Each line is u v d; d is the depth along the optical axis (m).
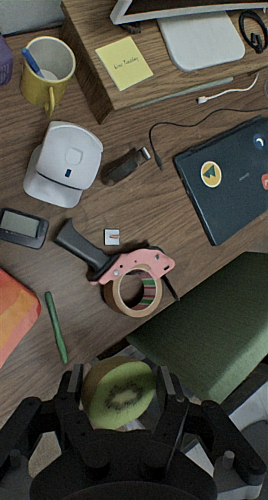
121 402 0.207
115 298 0.507
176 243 0.637
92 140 0.411
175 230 0.635
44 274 0.518
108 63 0.455
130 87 0.477
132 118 0.588
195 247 0.658
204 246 0.669
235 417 0.721
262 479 0.125
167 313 0.709
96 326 0.560
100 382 0.193
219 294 0.677
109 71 0.456
